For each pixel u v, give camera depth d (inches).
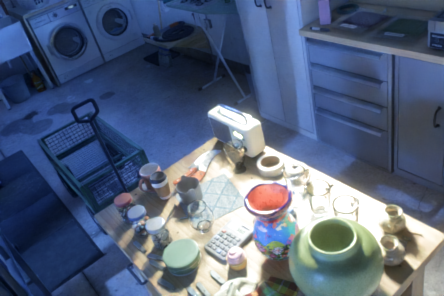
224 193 61.22
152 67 193.05
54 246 109.94
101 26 198.95
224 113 67.71
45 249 109.79
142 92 173.94
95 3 197.14
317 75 105.58
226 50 166.70
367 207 53.12
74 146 125.46
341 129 109.50
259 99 133.19
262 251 47.39
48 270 103.42
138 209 56.66
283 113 126.96
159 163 130.06
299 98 116.95
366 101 97.49
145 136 144.98
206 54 181.11
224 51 168.24
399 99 90.12
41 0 186.40
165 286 50.26
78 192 105.98
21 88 191.27
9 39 179.59
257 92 131.92
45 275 102.29
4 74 204.59
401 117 92.33
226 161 67.40
